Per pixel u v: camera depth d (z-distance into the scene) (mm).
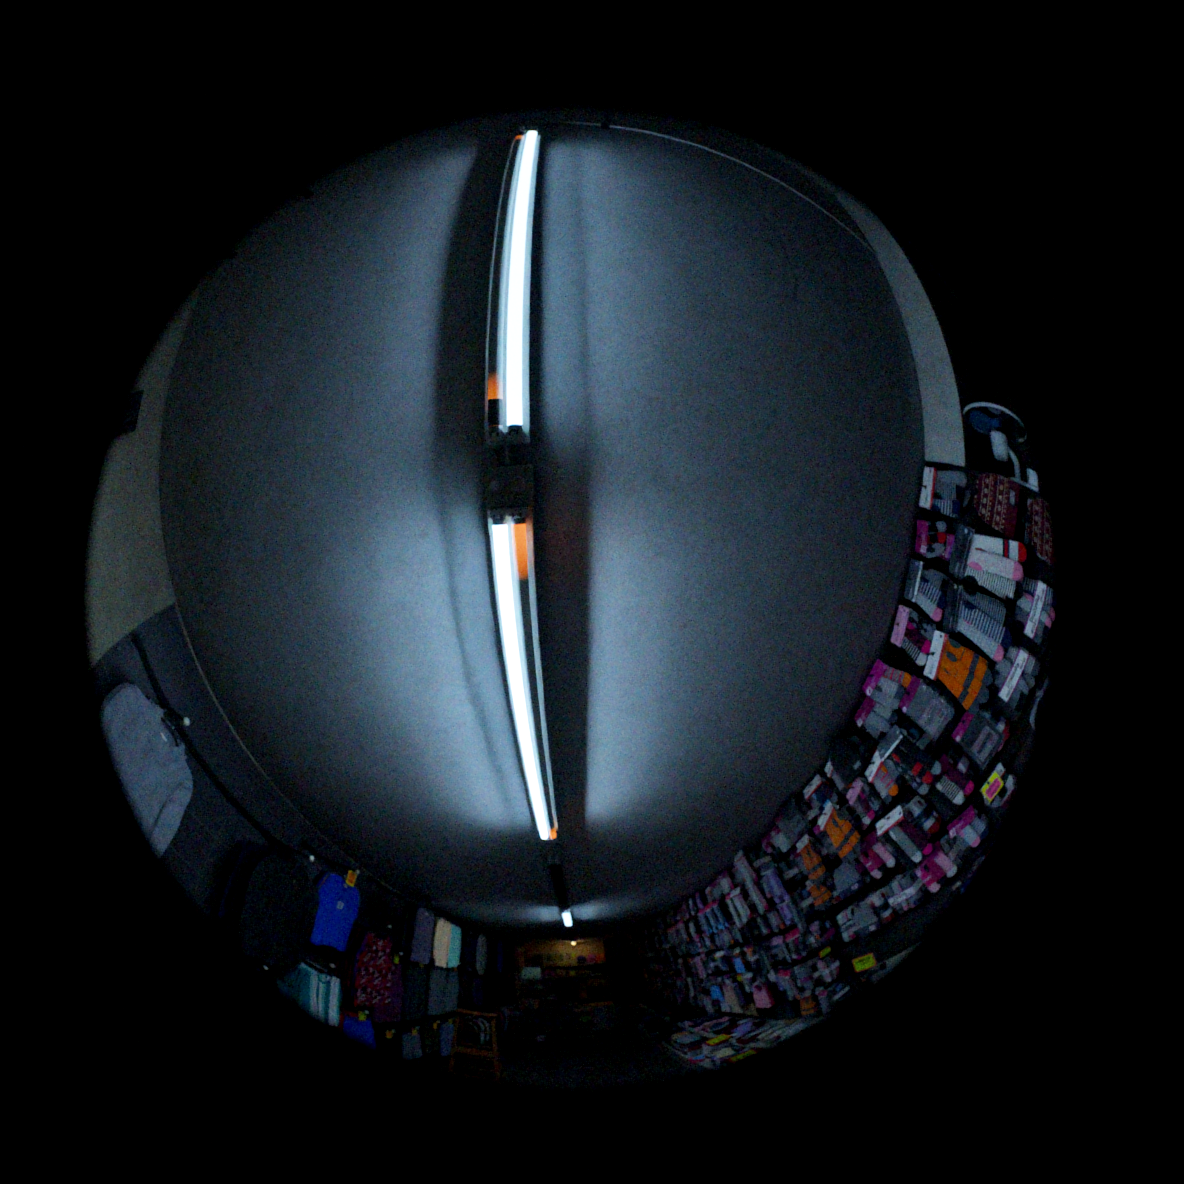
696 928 1884
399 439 483
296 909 409
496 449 516
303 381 378
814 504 601
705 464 555
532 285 381
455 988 1115
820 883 725
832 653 812
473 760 813
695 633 704
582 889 1500
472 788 873
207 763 486
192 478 354
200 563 468
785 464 559
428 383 447
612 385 485
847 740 924
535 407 492
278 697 687
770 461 556
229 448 377
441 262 322
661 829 1128
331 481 489
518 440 447
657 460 547
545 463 535
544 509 568
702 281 378
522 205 226
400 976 688
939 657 492
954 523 457
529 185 203
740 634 722
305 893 542
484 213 262
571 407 497
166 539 377
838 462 558
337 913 675
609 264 364
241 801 617
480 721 752
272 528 497
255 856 418
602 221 300
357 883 1229
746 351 452
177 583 458
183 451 294
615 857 1233
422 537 563
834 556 664
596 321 427
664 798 996
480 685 706
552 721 768
